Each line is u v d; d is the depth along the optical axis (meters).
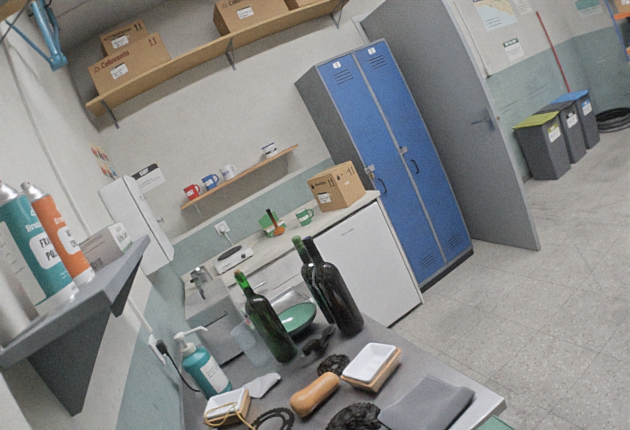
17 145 0.758
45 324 0.368
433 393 0.700
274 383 0.999
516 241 2.627
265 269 2.227
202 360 1.018
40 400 0.395
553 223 2.664
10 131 0.741
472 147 2.571
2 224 0.380
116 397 0.632
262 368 1.121
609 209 2.364
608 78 3.750
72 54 2.224
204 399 1.091
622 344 1.364
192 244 2.638
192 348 1.029
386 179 2.585
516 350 1.770
